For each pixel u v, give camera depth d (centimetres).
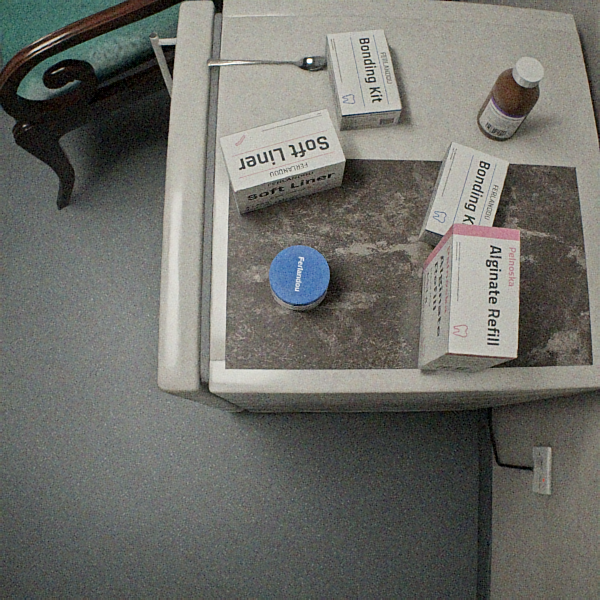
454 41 92.9
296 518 162.3
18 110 125.0
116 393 167.6
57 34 112.3
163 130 180.7
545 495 118.9
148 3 114.2
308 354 84.4
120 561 159.7
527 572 124.9
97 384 168.0
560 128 90.6
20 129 133.2
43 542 160.2
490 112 84.4
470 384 83.9
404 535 161.6
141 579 158.9
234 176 79.7
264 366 84.1
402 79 91.6
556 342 84.9
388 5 94.0
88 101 134.9
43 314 171.2
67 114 135.5
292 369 84.1
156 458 164.7
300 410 148.4
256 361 84.2
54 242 174.7
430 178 88.8
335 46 87.0
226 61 91.7
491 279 68.9
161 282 87.0
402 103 90.9
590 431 100.6
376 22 93.4
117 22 114.9
